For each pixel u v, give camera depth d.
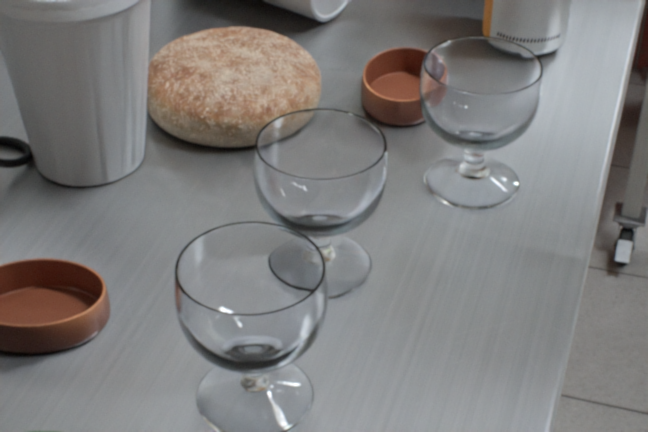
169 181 0.710
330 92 0.792
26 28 0.634
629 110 2.536
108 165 0.699
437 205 0.693
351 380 0.580
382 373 0.584
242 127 0.723
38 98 0.666
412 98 0.783
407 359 0.592
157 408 0.565
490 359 0.592
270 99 0.727
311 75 0.753
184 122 0.728
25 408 0.564
